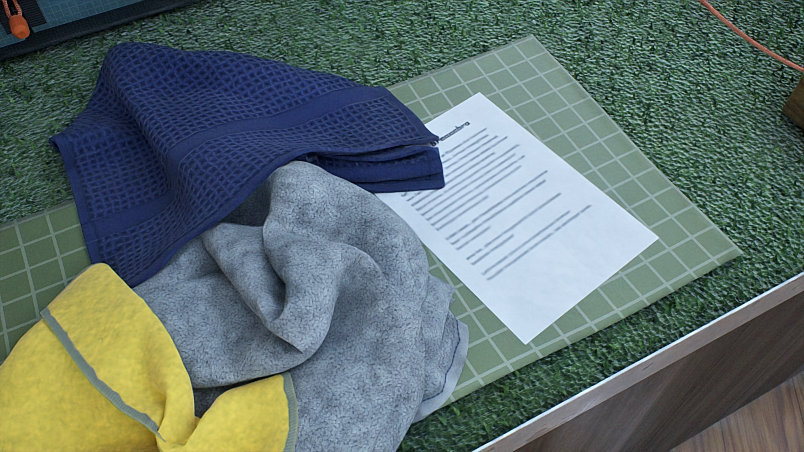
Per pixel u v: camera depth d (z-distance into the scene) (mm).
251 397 378
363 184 500
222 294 416
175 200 479
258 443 369
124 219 483
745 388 764
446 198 498
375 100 546
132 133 524
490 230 482
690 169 523
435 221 486
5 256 469
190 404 370
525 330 439
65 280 459
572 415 442
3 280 458
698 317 454
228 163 455
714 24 620
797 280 468
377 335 380
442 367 419
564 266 466
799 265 478
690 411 692
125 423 386
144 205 490
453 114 545
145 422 361
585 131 536
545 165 516
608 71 584
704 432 863
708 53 598
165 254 433
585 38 608
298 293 361
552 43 604
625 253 472
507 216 489
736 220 497
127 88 517
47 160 526
